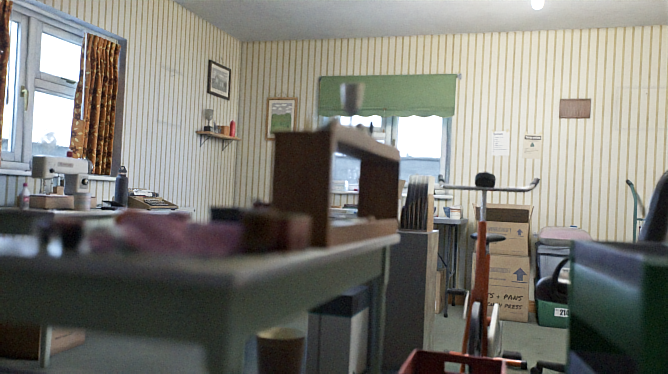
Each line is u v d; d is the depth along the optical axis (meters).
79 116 3.885
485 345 2.660
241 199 5.844
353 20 5.021
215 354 1.047
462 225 5.201
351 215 4.794
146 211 3.519
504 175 5.110
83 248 1.237
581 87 4.951
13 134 3.532
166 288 1.094
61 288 1.163
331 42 5.617
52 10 3.621
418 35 5.372
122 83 4.221
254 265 1.086
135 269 1.054
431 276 3.245
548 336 4.102
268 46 5.810
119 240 1.158
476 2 4.437
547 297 2.826
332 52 5.611
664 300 1.353
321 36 5.567
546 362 3.062
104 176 3.996
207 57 5.282
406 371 2.215
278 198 1.517
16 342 3.018
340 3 4.601
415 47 5.376
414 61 5.375
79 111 3.885
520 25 4.950
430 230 3.279
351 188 5.658
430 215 3.256
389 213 2.309
